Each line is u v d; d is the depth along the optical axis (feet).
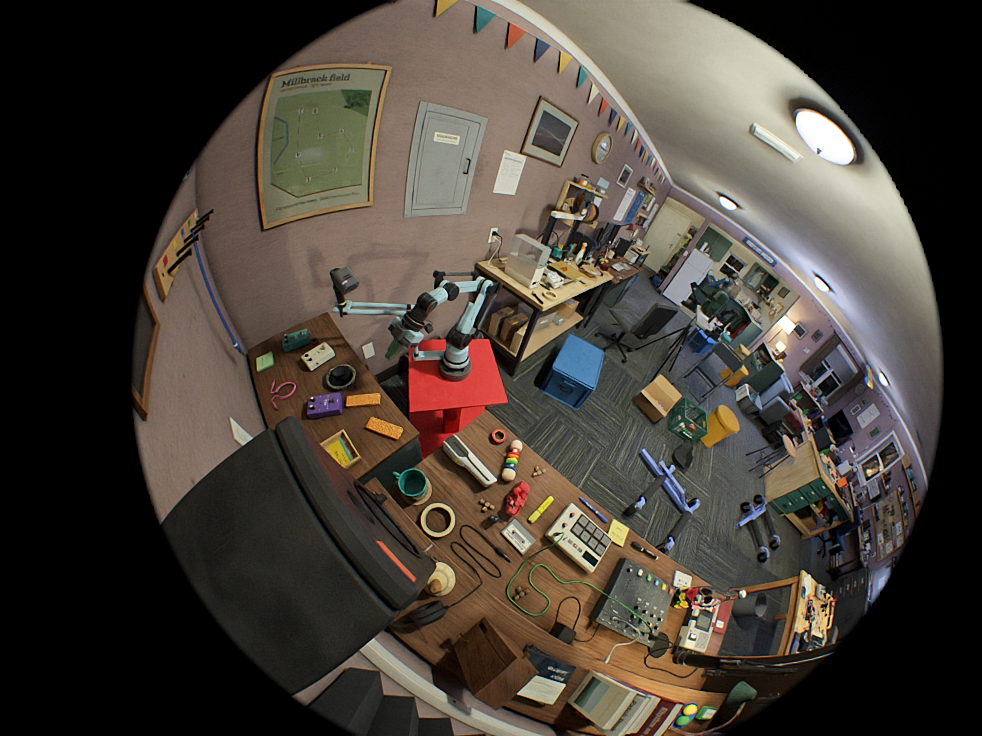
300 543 0.259
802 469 5.946
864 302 3.751
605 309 11.979
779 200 4.155
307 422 1.939
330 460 0.508
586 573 2.116
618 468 5.979
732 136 2.892
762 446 9.256
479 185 3.812
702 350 12.722
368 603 0.250
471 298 6.189
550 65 2.330
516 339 6.269
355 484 0.609
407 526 1.575
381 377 5.185
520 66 2.119
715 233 17.237
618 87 3.334
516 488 2.357
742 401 10.657
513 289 5.103
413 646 0.979
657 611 1.814
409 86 1.553
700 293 20.274
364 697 0.225
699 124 3.302
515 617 1.361
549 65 2.322
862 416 8.697
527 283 5.130
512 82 2.355
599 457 6.026
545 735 0.520
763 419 10.096
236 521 0.203
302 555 0.248
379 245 3.179
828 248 3.818
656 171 9.375
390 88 1.420
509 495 2.418
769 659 0.820
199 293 0.824
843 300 5.857
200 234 0.738
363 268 3.214
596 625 1.737
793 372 13.634
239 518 0.211
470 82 1.999
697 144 4.548
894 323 2.232
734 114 2.053
